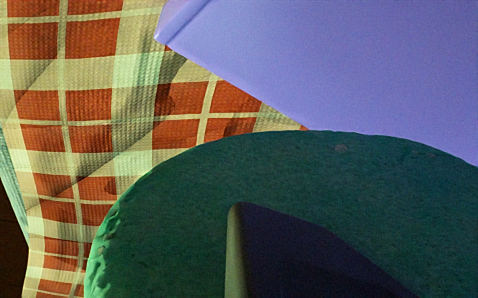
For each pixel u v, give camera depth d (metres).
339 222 0.097
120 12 0.151
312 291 0.072
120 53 0.161
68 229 0.227
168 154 0.190
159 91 0.170
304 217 0.097
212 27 0.137
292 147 0.113
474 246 0.095
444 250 0.093
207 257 0.088
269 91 0.150
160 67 0.163
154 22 0.152
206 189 0.101
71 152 0.194
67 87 0.172
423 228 0.097
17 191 0.217
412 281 0.088
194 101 0.171
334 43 0.136
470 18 0.126
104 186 0.205
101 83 0.170
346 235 0.094
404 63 0.138
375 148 0.115
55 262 0.248
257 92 0.151
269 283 0.069
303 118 0.155
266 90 0.150
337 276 0.075
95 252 0.089
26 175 0.207
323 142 0.115
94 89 0.172
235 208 0.082
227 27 0.137
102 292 0.083
